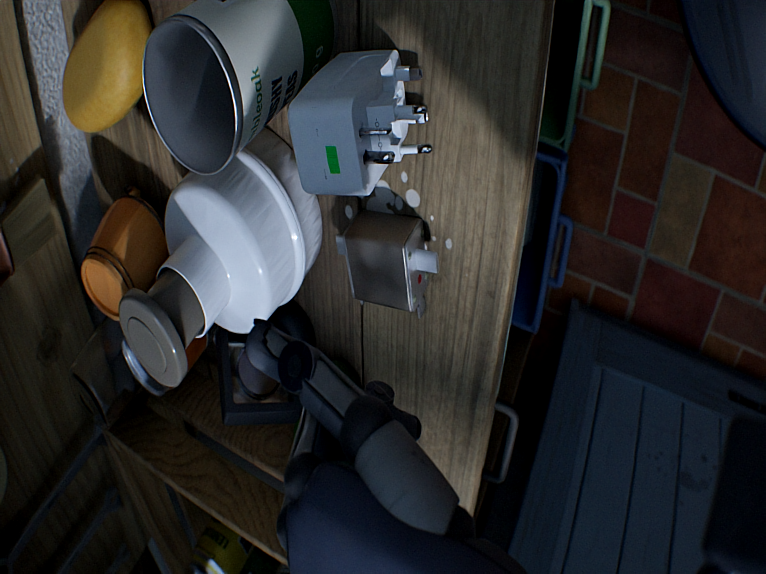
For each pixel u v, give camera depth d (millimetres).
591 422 1137
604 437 1110
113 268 461
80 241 599
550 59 1111
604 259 1313
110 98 389
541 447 1091
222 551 660
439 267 402
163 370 354
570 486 1040
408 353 460
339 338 491
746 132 768
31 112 470
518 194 344
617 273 1313
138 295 336
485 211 362
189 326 362
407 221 386
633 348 1258
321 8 325
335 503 191
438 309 421
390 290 392
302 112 294
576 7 1028
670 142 1094
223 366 454
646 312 1320
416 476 192
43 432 571
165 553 690
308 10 314
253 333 230
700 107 1020
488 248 374
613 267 1311
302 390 217
